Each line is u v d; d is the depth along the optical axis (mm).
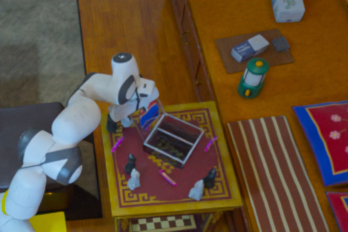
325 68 2260
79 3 3360
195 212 1936
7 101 3029
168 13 3180
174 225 2334
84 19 3277
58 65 3105
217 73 2355
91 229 2530
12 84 3090
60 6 3365
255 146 2120
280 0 2410
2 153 2348
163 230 2331
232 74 2331
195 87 2730
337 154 1939
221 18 2513
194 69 2715
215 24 2500
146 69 2984
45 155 1439
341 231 1832
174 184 1913
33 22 3331
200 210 1882
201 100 2653
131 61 1649
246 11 2508
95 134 2813
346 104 2047
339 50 2297
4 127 2422
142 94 1745
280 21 2427
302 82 2243
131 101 1812
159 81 2924
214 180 1850
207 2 2583
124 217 1972
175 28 3108
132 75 1667
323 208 1942
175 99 2841
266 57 2340
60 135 1444
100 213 2560
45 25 3298
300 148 2085
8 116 2453
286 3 2394
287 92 2231
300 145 2091
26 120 2422
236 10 2522
